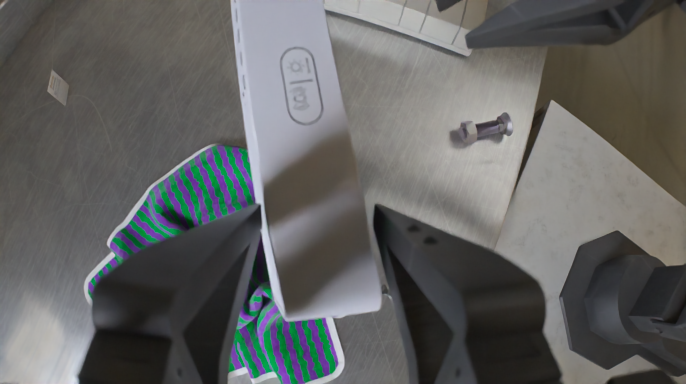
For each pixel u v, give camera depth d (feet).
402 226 0.381
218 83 1.357
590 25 0.405
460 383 0.233
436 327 0.355
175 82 1.353
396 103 1.368
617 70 4.426
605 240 1.669
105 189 1.244
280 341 1.098
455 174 1.314
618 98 4.307
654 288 1.308
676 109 4.356
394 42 1.432
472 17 1.291
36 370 1.066
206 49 1.391
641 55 4.545
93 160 1.267
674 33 4.721
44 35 1.397
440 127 1.354
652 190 1.785
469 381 0.218
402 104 1.368
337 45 1.416
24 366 1.064
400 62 1.411
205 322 0.348
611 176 1.787
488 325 0.234
